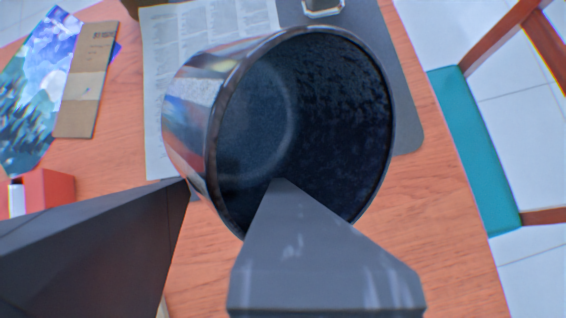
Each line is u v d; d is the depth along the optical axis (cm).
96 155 43.4
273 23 43.4
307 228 5.8
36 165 44.6
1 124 47.4
